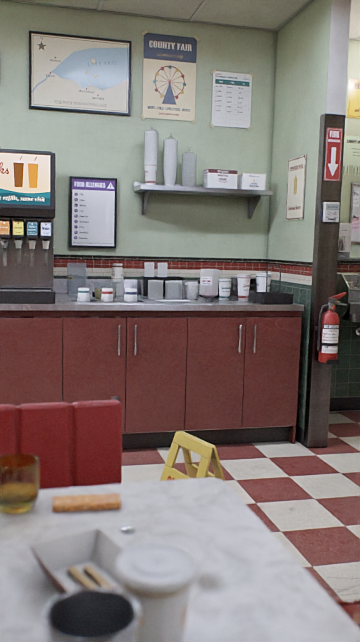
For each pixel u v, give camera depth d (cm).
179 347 369.2
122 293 415.0
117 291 412.9
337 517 289.2
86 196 416.5
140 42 414.3
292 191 408.4
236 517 109.1
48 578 87.3
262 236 450.1
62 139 410.2
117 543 98.5
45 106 404.1
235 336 376.5
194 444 204.3
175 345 368.5
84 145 413.9
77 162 414.2
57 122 408.3
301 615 80.5
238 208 443.4
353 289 460.6
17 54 397.7
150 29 414.8
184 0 384.9
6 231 346.9
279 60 430.1
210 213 439.2
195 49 422.6
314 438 388.2
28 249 367.3
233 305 372.7
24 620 77.9
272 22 418.3
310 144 384.0
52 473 150.7
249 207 444.5
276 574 90.4
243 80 432.7
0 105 399.0
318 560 248.8
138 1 388.3
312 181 381.5
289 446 391.0
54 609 60.9
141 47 414.9
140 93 418.3
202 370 374.2
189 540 100.1
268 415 387.7
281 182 427.2
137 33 413.2
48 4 396.5
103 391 361.8
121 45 410.5
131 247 429.2
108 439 154.3
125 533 101.9
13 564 91.3
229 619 79.2
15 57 397.7
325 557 251.4
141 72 416.8
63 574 88.8
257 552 96.8
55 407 151.0
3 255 355.3
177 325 367.3
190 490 120.6
